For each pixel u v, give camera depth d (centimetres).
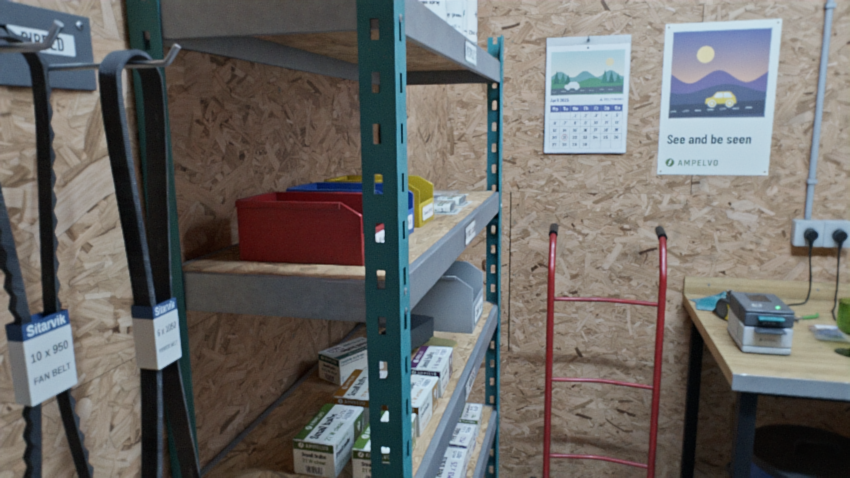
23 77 53.1
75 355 60.3
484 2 217.6
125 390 67.3
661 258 196.0
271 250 74.0
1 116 51.7
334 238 71.7
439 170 218.3
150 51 65.2
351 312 65.6
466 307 129.9
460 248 98.5
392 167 61.2
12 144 52.8
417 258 75.8
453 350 121.5
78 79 58.9
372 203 62.4
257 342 95.3
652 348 225.7
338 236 71.6
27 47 40.6
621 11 207.5
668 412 228.6
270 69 96.5
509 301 235.4
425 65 133.2
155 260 57.8
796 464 166.0
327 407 87.1
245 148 90.0
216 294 69.2
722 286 213.8
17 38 41.7
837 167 200.6
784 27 197.0
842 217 202.9
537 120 220.6
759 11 197.8
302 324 111.1
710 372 222.3
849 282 206.0
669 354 224.6
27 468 44.6
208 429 83.1
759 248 210.8
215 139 82.4
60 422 58.8
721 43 201.9
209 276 69.0
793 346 165.2
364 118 61.0
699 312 195.4
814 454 170.8
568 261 227.2
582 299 203.4
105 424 64.5
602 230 222.2
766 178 206.3
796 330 177.7
